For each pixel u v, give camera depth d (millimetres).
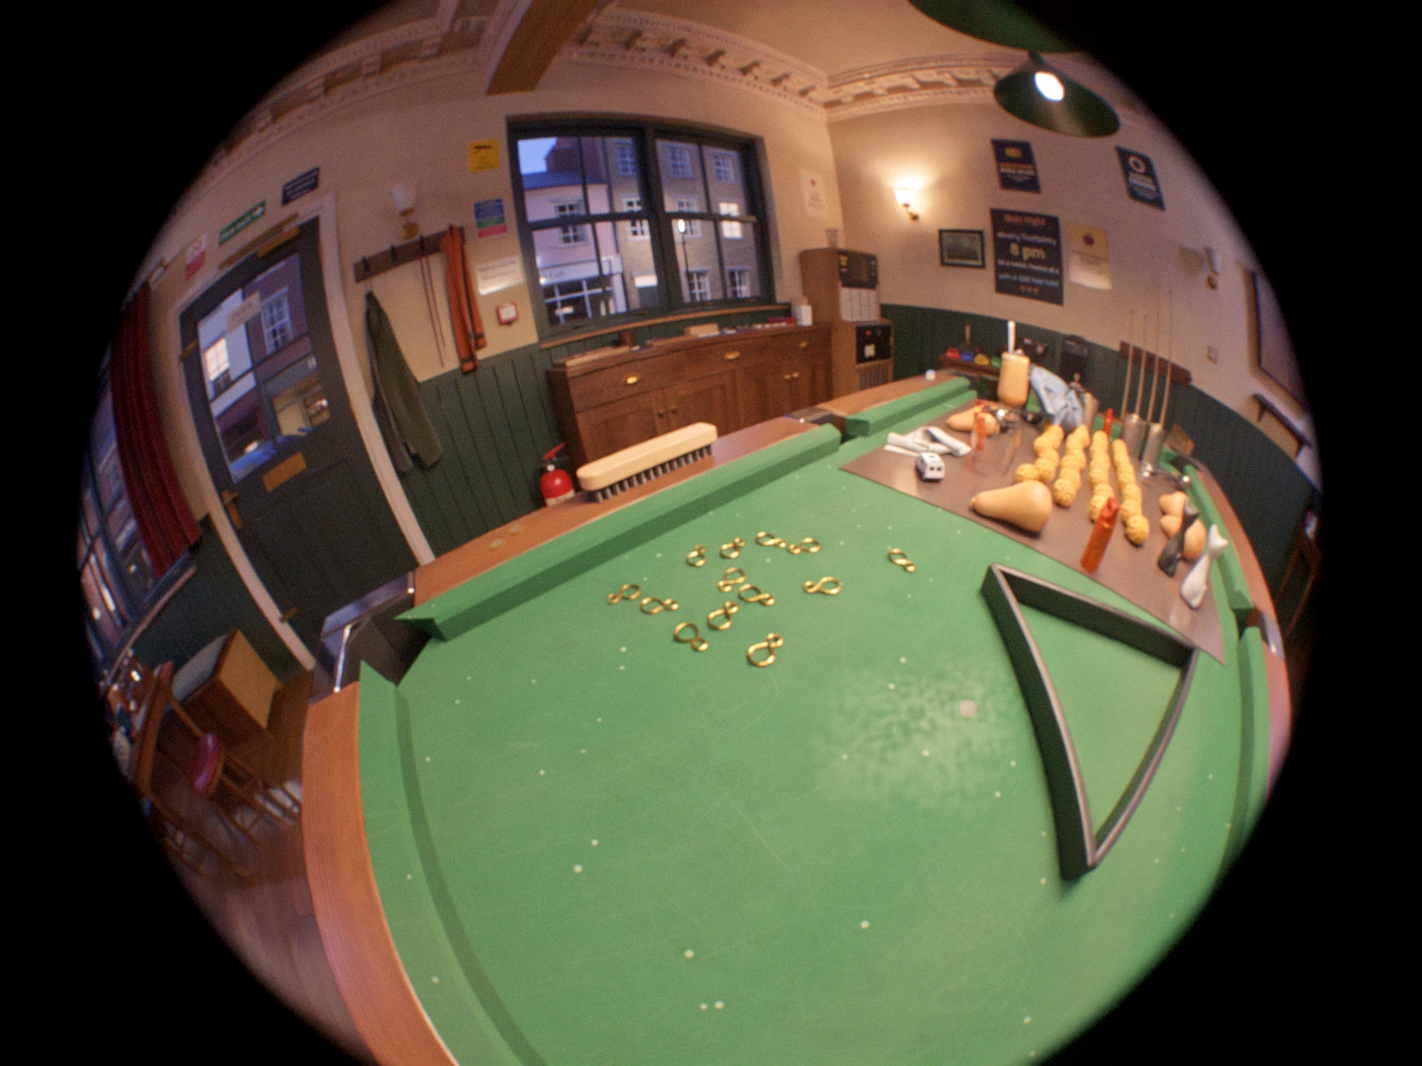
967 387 1011
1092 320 1221
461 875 172
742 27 735
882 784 216
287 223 512
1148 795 103
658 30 707
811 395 2360
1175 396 888
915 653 304
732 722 281
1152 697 168
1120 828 89
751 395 2071
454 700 315
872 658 310
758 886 173
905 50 656
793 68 1143
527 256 1425
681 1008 103
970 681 266
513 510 1864
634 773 252
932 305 2143
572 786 244
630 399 1661
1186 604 215
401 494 1454
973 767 205
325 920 73
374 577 1504
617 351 1567
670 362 1697
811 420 736
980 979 71
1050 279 1319
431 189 921
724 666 329
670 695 310
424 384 1347
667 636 367
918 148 1423
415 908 117
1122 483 438
